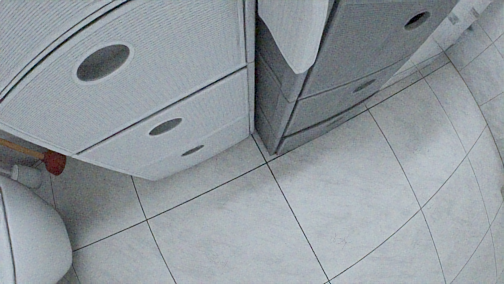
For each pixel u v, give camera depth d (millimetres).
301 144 665
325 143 699
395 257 578
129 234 599
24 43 93
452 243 574
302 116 401
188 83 290
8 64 92
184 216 625
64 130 220
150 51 201
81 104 202
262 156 685
